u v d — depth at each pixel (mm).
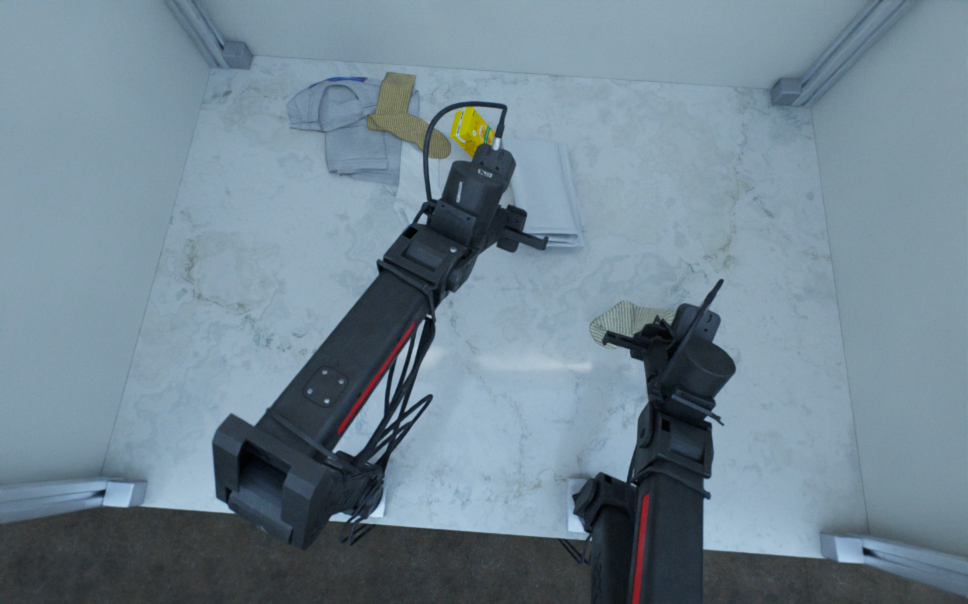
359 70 989
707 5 813
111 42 731
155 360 822
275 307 849
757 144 949
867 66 830
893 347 737
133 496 736
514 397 810
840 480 779
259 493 378
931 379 671
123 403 801
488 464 780
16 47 589
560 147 918
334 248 881
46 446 669
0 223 585
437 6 853
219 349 828
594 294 861
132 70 776
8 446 615
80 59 679
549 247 885
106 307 758
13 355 613
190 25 888
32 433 647
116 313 779
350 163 912
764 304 859
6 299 599
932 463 661
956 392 635
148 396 805
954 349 642
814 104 962
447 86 980
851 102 861
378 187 916
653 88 983
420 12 867
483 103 515
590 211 906
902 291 728
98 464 764
